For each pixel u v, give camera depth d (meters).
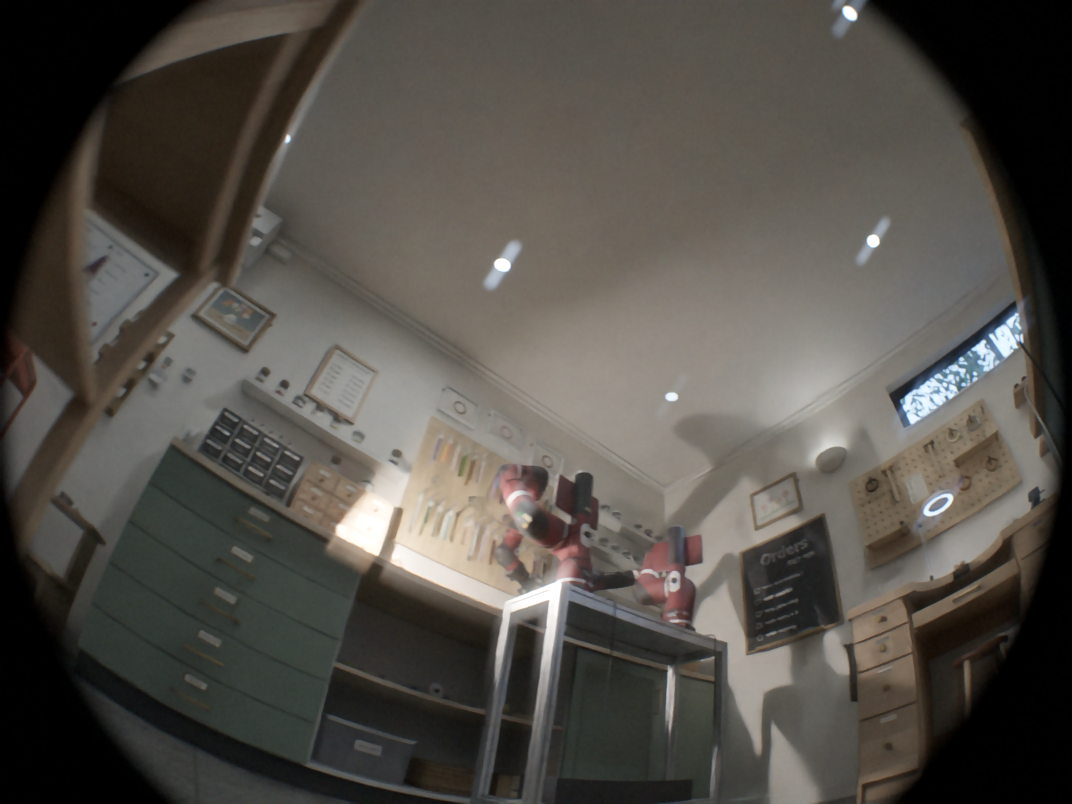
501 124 2.019
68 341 0.256
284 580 1.318
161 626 0.960
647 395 3.166
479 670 2.087
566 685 1.823
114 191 0.427
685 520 3.518
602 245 2.443
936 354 2.243
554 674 1.291
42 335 0.256
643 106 1.857
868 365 2.661
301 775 1.029
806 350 2.688
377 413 2.500
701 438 3.389
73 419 0.307
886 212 1.909
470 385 3.065
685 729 2.023
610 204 2.265
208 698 0.944
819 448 2.794
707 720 2.151
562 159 2.122
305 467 2.074
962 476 1.701
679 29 1.530
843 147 1.739
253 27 0.214
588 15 1.554
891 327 2.414
